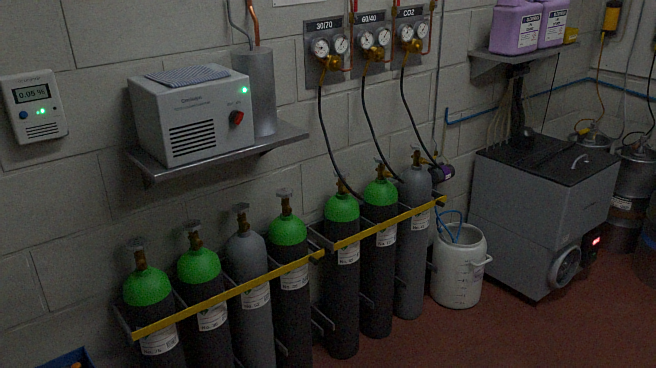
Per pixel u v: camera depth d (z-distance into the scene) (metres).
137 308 1.516
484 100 2.455
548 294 2.600
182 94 1.280
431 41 2.094
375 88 1.994
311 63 1.763
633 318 2.431
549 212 2.262
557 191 2.201
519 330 2.374
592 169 2.280
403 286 2.302
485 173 2.482
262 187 1.824
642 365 2.173
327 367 2.197
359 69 1.904
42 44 1.260
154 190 1.576
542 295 2.472
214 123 1.362
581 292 2.610
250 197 1.807
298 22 1.682
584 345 2.282
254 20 1.537
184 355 1.870
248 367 1.906
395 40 1.964
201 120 1.336
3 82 1.205
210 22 1.501
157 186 1.577
